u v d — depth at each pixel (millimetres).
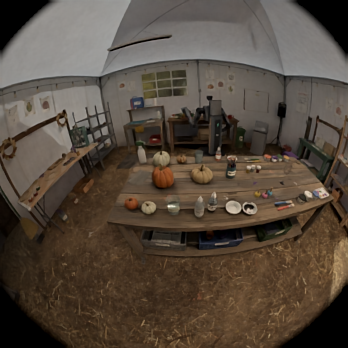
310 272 505
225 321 484
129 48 1796
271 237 936
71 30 560
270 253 969
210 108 2035
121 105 3279
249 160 1236
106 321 470
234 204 764
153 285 898
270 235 885
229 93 2878
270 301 501
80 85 2138
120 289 828
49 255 948
